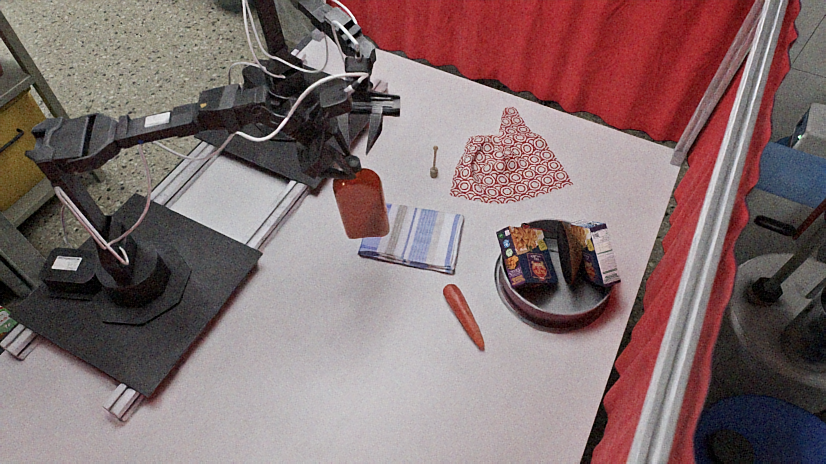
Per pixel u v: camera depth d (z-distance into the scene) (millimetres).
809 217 1297
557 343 1273
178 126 933
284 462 1130
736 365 1535
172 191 1468
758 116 945
